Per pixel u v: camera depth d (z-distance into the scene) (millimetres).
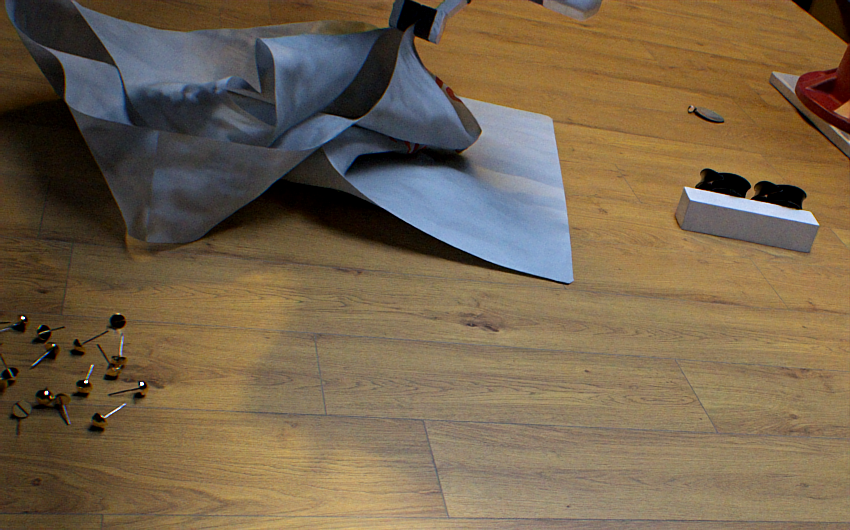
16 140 661
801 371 682
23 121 683
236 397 516
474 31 1075
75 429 470
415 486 498
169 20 887
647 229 797
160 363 522
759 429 614
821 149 1057
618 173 871
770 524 544
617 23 1238
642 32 1235
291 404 523
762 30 1393
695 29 1308
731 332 700
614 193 836
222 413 504
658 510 530
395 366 571
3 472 439
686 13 1361
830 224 901
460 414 552
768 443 604
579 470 539
